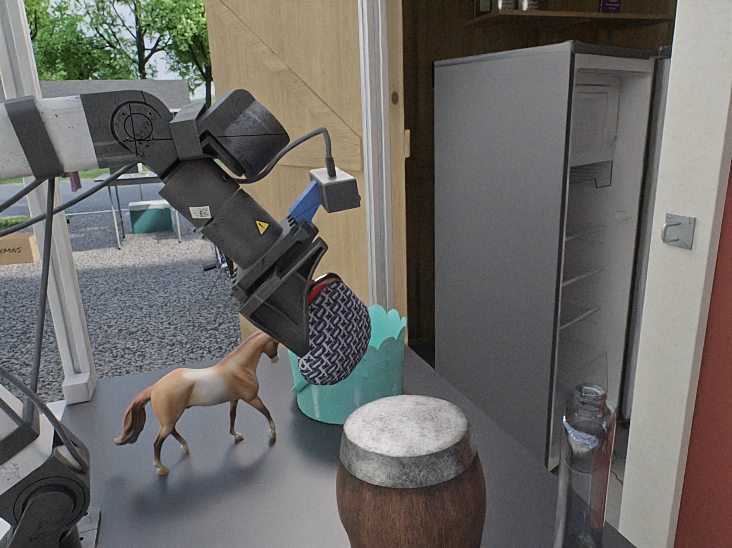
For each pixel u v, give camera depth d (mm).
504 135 1556
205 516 600
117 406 846
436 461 405
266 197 2284
